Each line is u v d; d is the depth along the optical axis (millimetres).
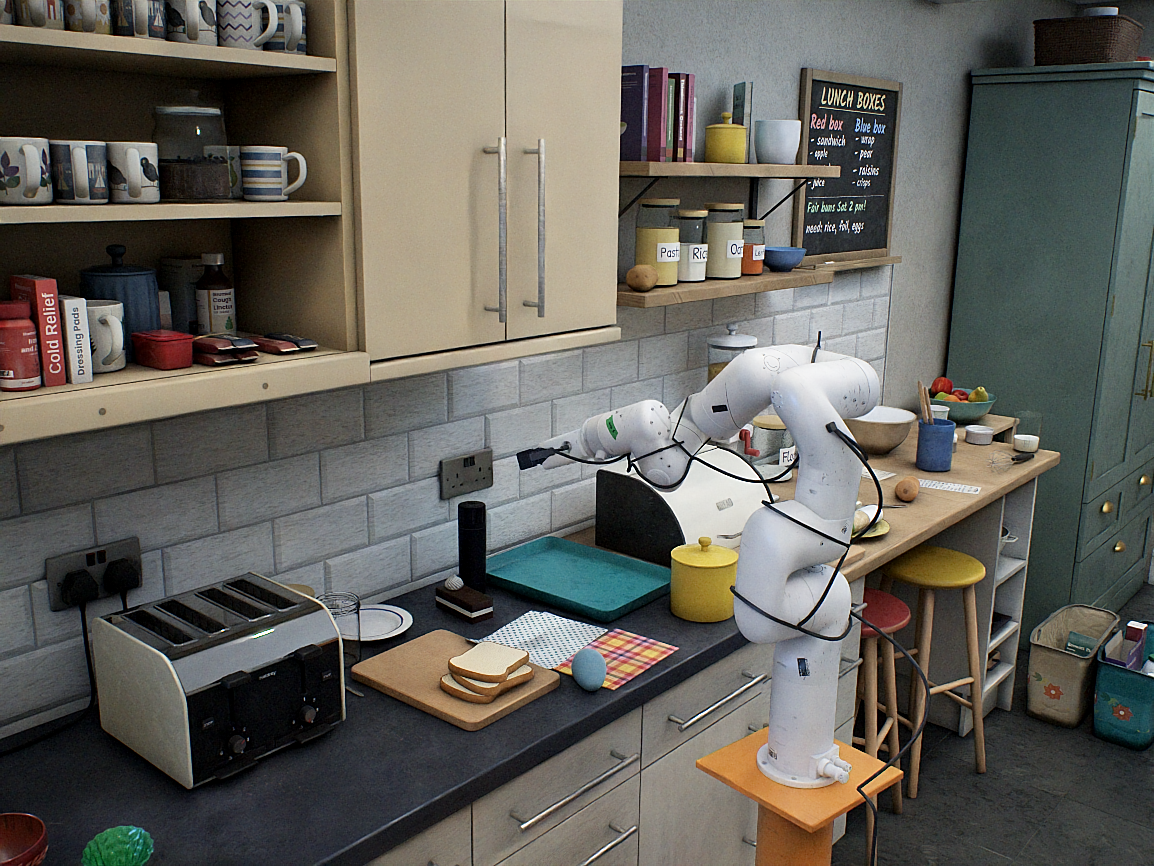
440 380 2216
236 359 1510
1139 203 3825
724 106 2826
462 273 1767
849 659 2529
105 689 1628
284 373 1528
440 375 2217
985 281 4014
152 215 1377
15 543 1621
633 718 1885
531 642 2006
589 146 1951
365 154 1585
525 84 1806
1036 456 3397
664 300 2404
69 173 1333
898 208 3687
